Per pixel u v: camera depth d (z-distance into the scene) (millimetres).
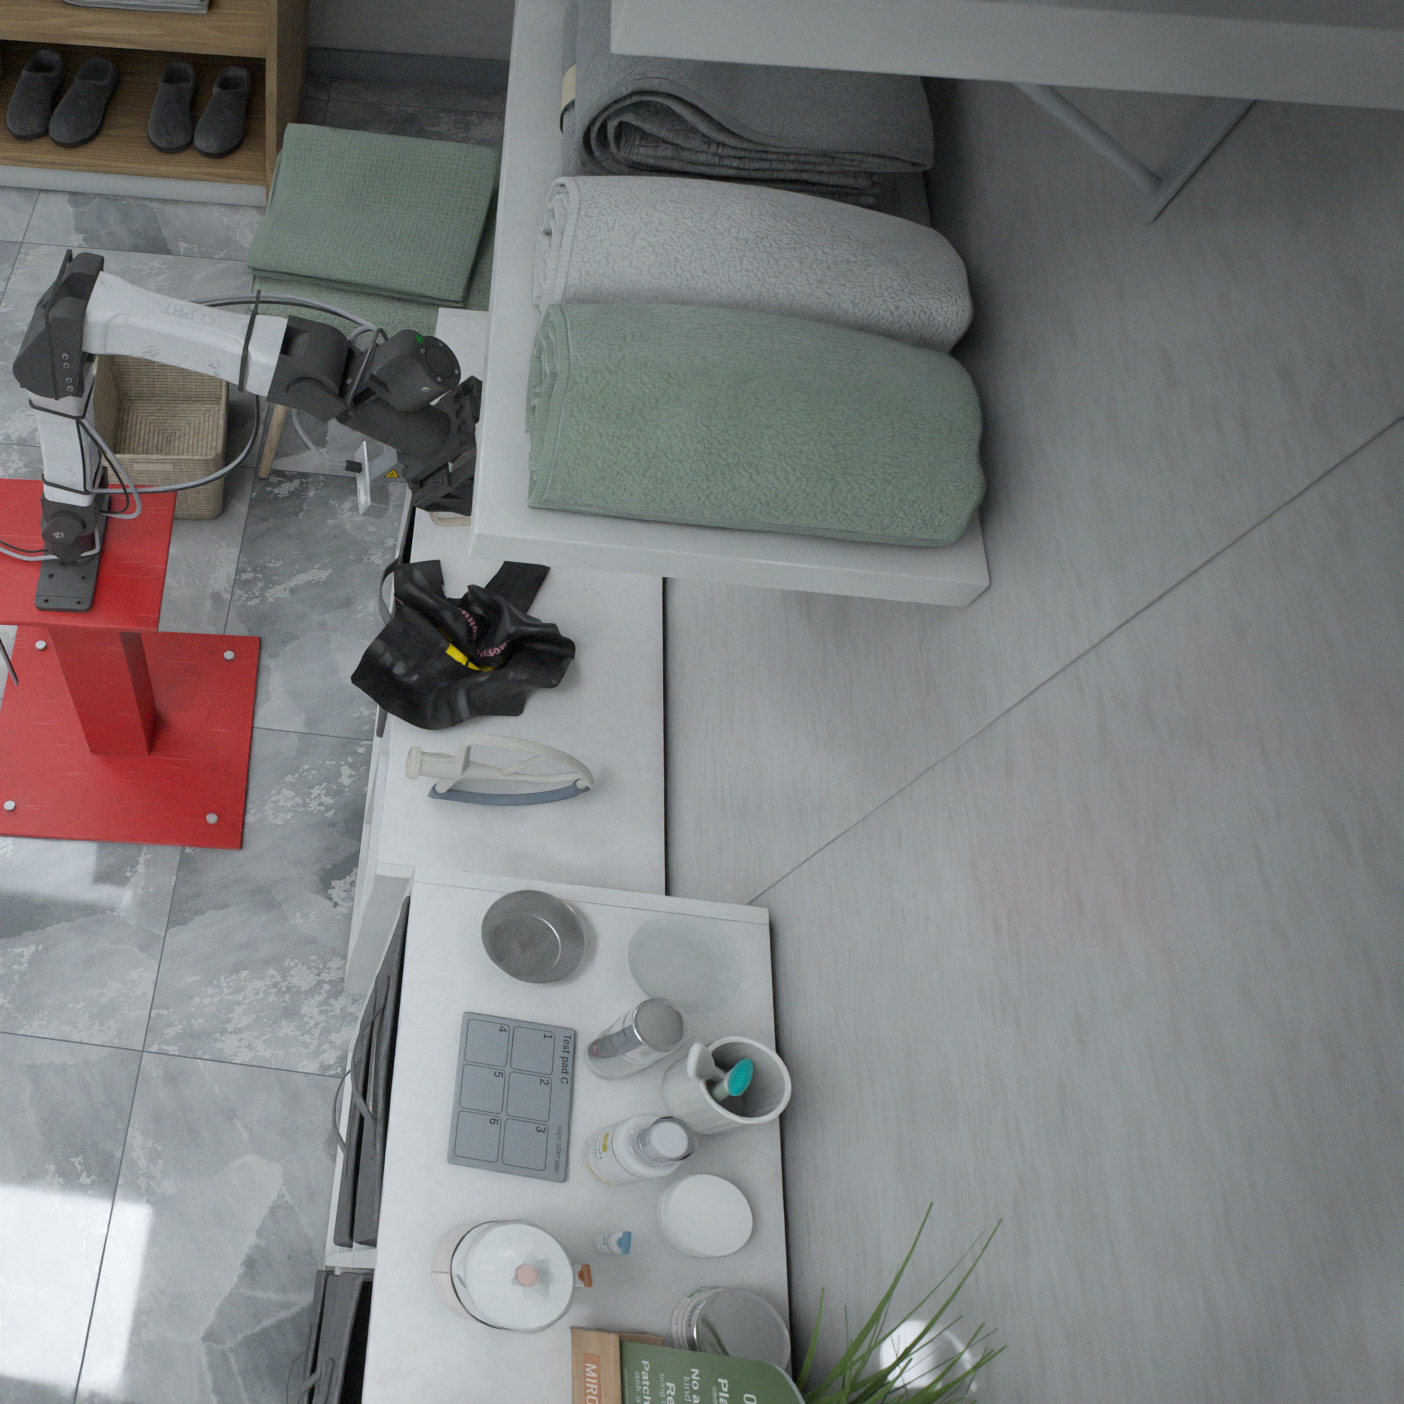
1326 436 457
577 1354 795
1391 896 406
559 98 897
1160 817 524
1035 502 655
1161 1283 487
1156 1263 491
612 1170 799
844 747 860
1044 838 606
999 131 752
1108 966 545
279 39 2251
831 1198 787
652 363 652
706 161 772
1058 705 609
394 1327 809
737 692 1111
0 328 2451
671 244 706
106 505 1511
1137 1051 518
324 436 2306
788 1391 638
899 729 779
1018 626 655
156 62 2699
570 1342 804
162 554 1486
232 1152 1691
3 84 2669
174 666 2053
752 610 1100
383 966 1142
